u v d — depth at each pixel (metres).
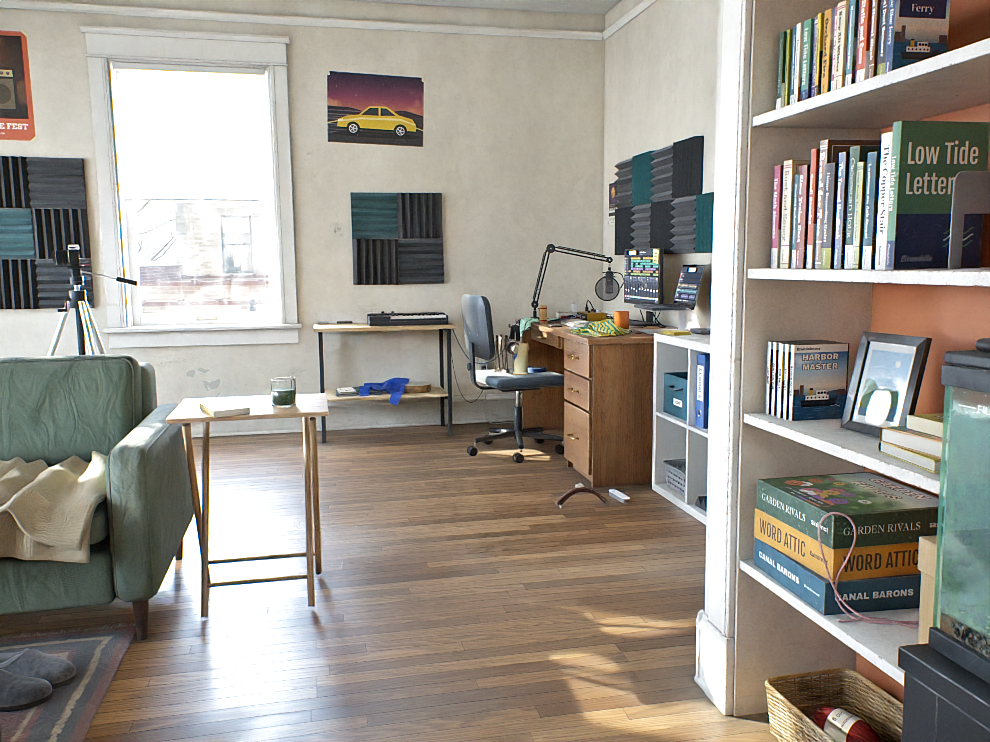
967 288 1.748
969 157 1.548
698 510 3.680
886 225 1.569
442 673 2.328
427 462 4.748
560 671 2.333
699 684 2.249
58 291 5.222
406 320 5.324
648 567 3.107
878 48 1.585
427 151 5.607
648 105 5.072
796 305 2.002
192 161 5.331
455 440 5.320
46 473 2.523
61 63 5.093
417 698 2.198
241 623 2.665
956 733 0.865
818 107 1.685
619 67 5.518
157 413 2.984
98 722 2.111
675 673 2.318
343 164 5.503
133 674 2.350
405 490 4.174
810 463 2.062
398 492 4.140
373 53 5.459
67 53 5.093
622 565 3.129
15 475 2.528
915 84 1.478
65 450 2.903
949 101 1.648
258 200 5.434
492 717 2.104
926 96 1.591
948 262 1.451
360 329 5.235
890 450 1.565
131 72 5.301
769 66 1.915
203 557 2.739
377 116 5.511
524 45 5.657
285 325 5.502
